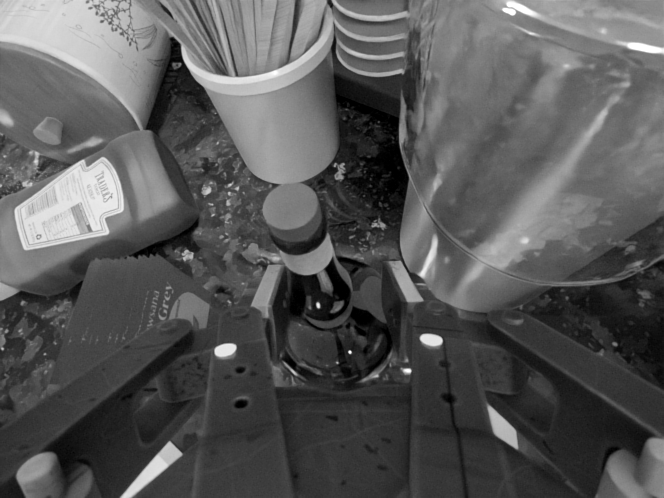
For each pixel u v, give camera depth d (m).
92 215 0.231
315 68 0.201
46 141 0.258
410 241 0.205
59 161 0.327
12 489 0.052
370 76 0.273
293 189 0.075
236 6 0.162
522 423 0.082
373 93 0.272
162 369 0.080
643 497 0.053
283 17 0.161
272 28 0.160
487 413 0.054
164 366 0.081
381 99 0.272
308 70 0.193
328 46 0.199
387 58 0.257
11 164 0.335
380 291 0.146
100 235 0.230
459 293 0.197
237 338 0.085
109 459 0.068
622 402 0.061
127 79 0.260
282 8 0.157
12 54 0.212
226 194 0.284
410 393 0.068
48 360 0.241
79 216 0.232
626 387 0.064
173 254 0.265
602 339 0.201
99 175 0.239
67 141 0.279
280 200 0.075
